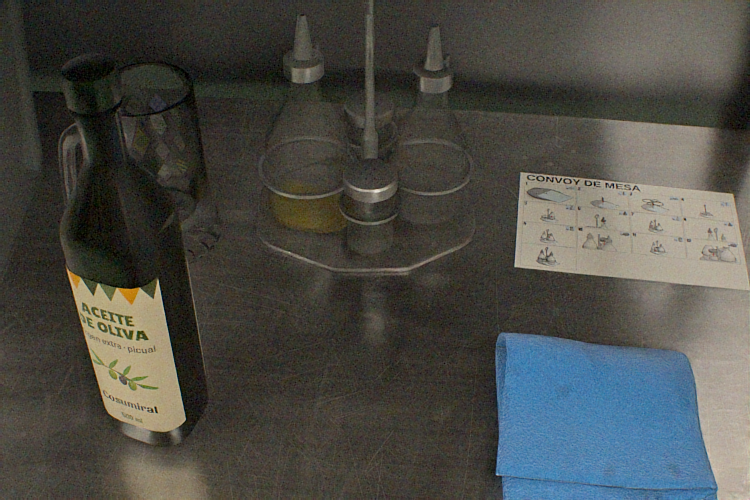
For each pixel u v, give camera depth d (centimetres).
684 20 97.0
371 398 75.0
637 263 85.6
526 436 70.3
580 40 99.9
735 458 70.5
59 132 99.9
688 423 71.0
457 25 100.2
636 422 70.9
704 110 103.7
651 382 72.4
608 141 98.6
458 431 72.7
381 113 87.7
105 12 102.8
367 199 80.4
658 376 72.8
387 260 85.4
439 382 76.1
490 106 106.3
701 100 103.0
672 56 99.9
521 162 96.0
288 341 79.2
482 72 103.6
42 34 105.2
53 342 79.0
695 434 70.5
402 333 79.8
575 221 89.6
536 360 73.2
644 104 104.1
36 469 69.9
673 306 81.9
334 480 69.6
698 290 83.2
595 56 100.9
